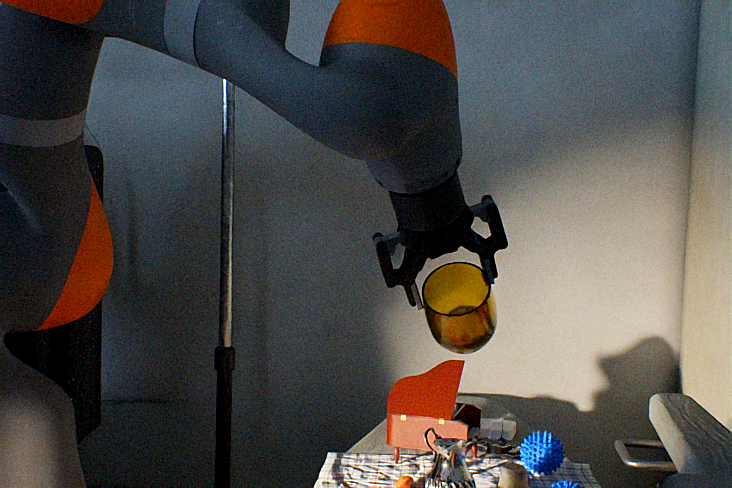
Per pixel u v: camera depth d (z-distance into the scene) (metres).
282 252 2.310
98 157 2.081
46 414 1.415
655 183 2.255
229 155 1.965
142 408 2.358
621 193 2.261
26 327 1.422
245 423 2.349
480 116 2.261
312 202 2.296
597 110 2.248
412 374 2.320
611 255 2.274
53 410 1.426
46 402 1.421
